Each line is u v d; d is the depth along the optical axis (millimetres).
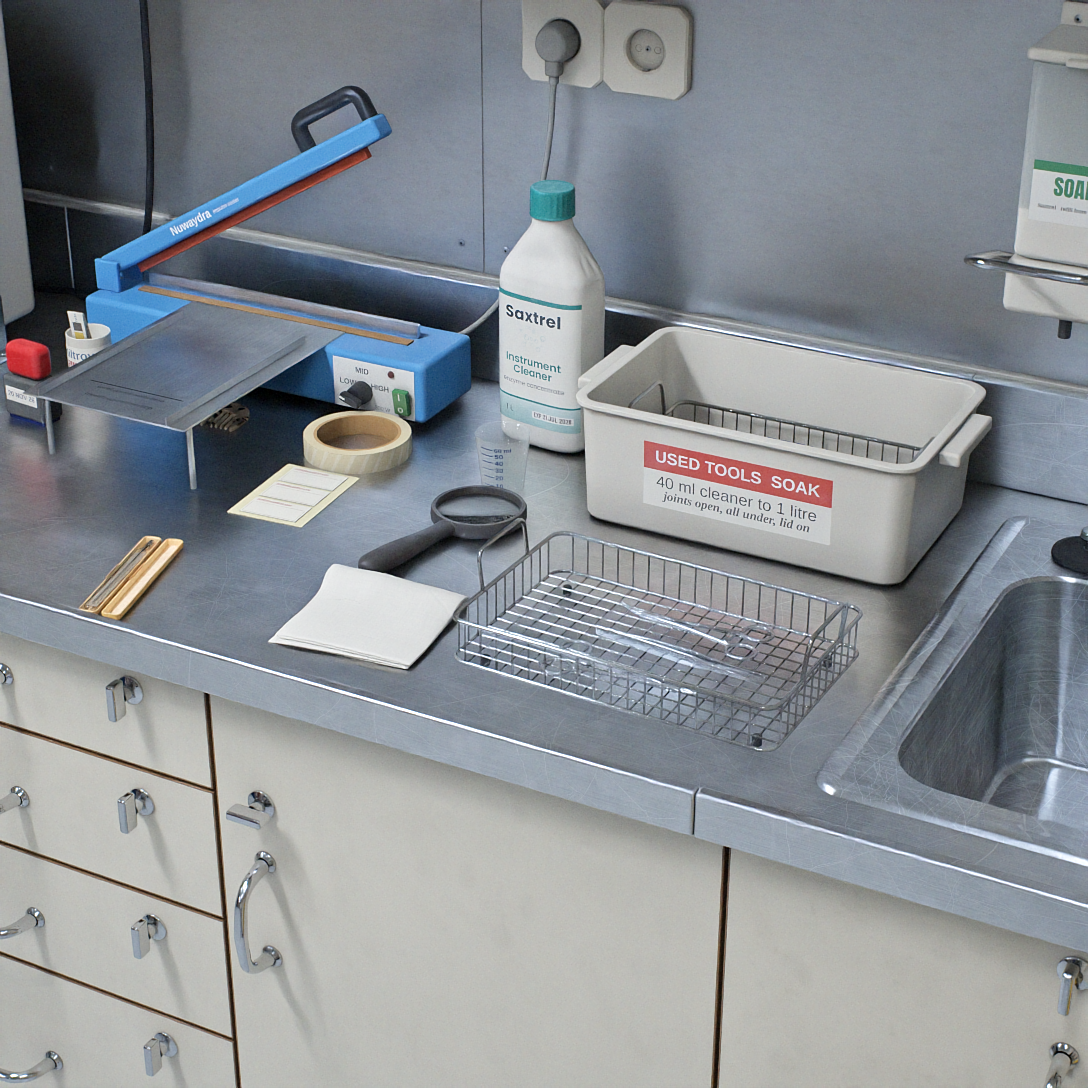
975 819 1478
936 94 1851
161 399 1950
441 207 2136
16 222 2213
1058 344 1892
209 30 2180
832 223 1946
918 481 1745
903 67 1855
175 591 1774
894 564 1769
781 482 1780
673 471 1826
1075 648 1812
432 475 1972
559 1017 1683
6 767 1875
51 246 2372
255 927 1808
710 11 1917
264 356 2041
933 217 1898
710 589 1720
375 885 1719
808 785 1522
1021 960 1455
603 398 1883
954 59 1831
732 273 2014
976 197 1872
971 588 1774
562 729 1587
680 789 1497
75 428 2063
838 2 1859
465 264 2151
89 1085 2008
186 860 1814
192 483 1935
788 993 1563
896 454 1927
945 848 1455
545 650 1607
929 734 1635
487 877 1657
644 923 1601
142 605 1753
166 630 1716
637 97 1986
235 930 1751
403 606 1734
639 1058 1660
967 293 1913
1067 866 1437
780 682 1647
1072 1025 1457
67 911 1917
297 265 2223
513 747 1553
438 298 2157
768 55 1909
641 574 1802
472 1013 1727
